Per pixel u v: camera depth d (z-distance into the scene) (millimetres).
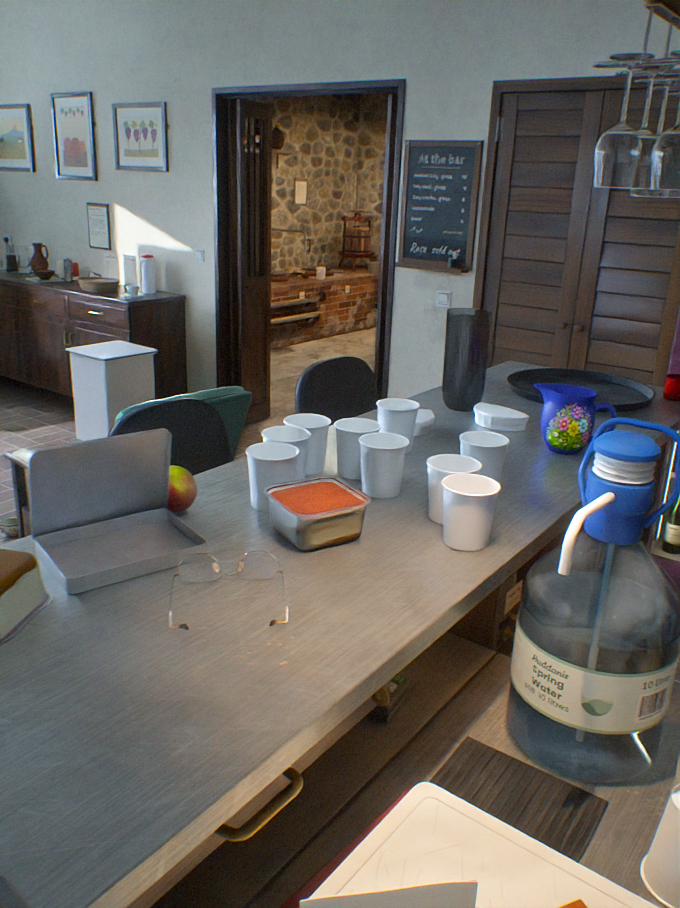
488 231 3868
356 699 799
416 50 3860
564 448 1487
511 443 1555
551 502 1272
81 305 5191
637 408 1826
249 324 5223
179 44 4761
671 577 3116
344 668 819
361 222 9937
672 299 3440
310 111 8849
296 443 1248
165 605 925
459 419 1700
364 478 1265
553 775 1031
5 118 5962
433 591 980
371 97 9401
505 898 809
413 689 1194
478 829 894
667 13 1158
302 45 4243
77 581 937
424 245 4080
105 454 1044
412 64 3891
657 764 1058
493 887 821
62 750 688
